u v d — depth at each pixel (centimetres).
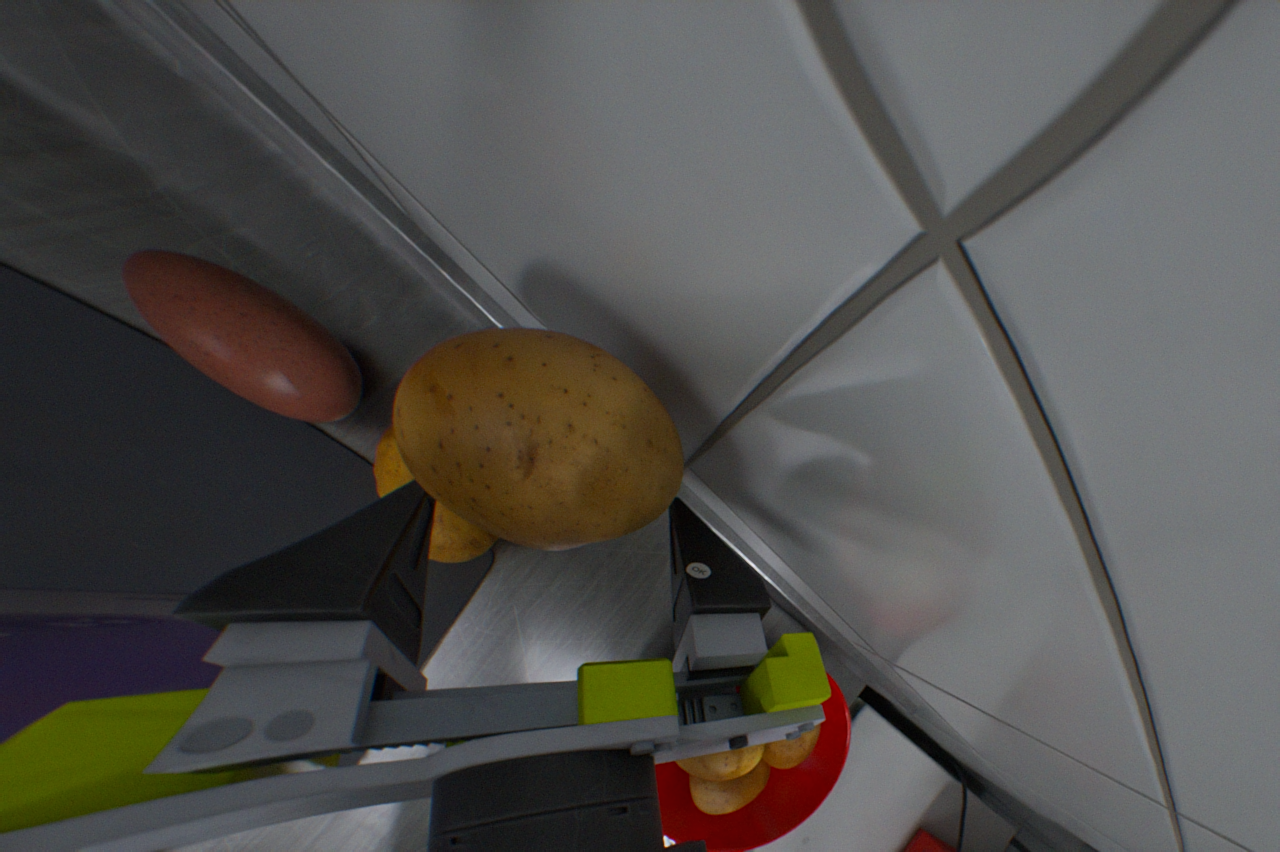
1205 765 8.6
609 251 7.9
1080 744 14.3
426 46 6.1
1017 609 9.4
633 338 11.3
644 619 34.7
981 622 11.6
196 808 5.5
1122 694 9.0
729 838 35.7
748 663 12.4
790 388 8.2
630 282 8.6
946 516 8.3
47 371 17.7
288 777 6.1
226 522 20.2
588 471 8.8
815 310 5.8
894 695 38.7
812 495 12.5
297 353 17.5
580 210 7.2
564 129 5.5
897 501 9.2
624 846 7.7
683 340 9.4
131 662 13.9
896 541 11.1
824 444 9.3
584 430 8.4
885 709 85.9
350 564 7.6
